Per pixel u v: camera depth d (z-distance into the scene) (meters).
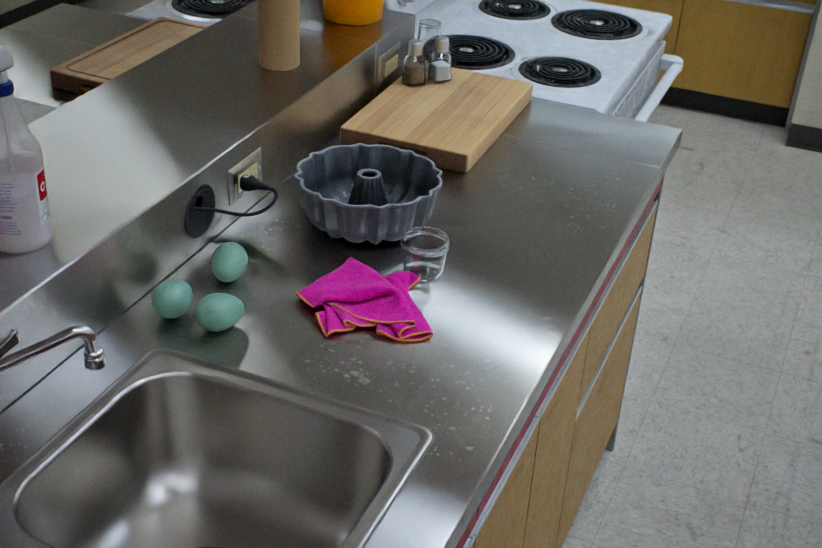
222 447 1.710
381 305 1.815
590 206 2.180
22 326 1.574
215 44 2.416
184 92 2.189
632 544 2.699
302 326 1.790
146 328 1.766
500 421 1.609
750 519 2.792
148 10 3.017
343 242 2.021
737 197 4.270
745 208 4.197
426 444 1.554
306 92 2.217
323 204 1.954
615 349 2.555
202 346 1.732
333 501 1.665
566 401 2.109
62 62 2.680
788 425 3.113
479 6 3.151
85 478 1.578
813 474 2.945
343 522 1.660
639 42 2.976
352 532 1.408
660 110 4.951
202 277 1.900
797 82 4.682
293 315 1.815
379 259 1.976
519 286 1.920
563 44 2.939
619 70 2.798
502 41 2.936
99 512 1.626
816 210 4.207
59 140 1.983
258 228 2.050
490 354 1.747
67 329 1.350
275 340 1.754
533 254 2.014
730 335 3.476
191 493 1.724
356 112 2.461
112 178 1.871
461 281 1.926
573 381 2.126
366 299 1.822
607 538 2.712
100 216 1.761
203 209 1.933
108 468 1.626
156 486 1.718
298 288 1.884
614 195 2.223
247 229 2.045
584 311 1.913
